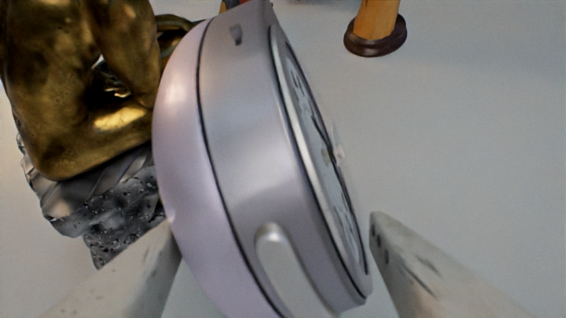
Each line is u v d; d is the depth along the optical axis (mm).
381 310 294
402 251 114
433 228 332
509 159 370
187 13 561
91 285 101
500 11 515
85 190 249
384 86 442
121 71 201
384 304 296
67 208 242
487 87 431
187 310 303
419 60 466
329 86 448
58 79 206
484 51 468
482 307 89
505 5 523
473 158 373
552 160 366
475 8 523
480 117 405
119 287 100
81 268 330
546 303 289
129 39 189
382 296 300
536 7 515
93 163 243
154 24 198
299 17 537
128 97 247
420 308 96
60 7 187
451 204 345
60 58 200
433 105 419
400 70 457
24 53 197
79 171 243
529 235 322
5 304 315
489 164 368
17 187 388
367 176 369
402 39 481
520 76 438
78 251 340
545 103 411
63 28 191
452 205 344
